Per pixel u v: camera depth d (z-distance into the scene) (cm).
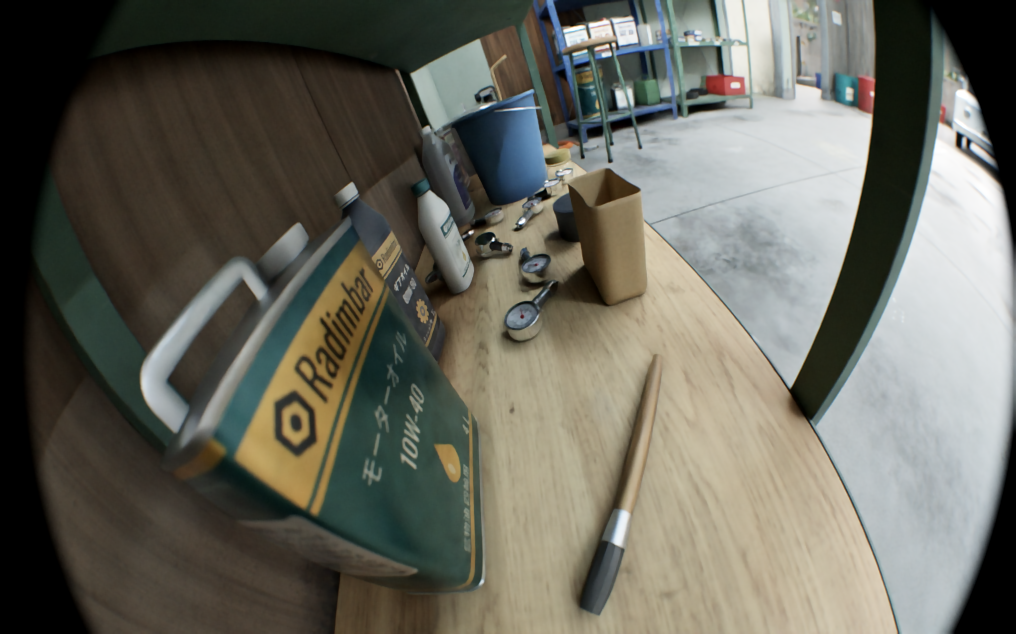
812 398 17.1
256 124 25.3
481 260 60.4
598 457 25.3
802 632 8.4
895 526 12.5
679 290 34.8
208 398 6.2
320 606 20.9
